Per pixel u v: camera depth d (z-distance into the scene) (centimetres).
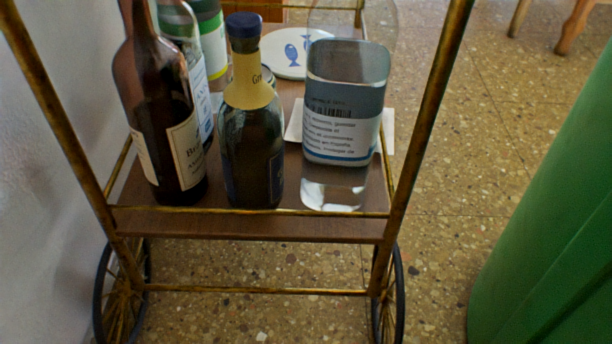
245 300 73.8
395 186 93.3
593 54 135.3
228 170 49.7
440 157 100.1
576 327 41.8
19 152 45.7
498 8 155.9
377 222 55.0
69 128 41.4
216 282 76.0
